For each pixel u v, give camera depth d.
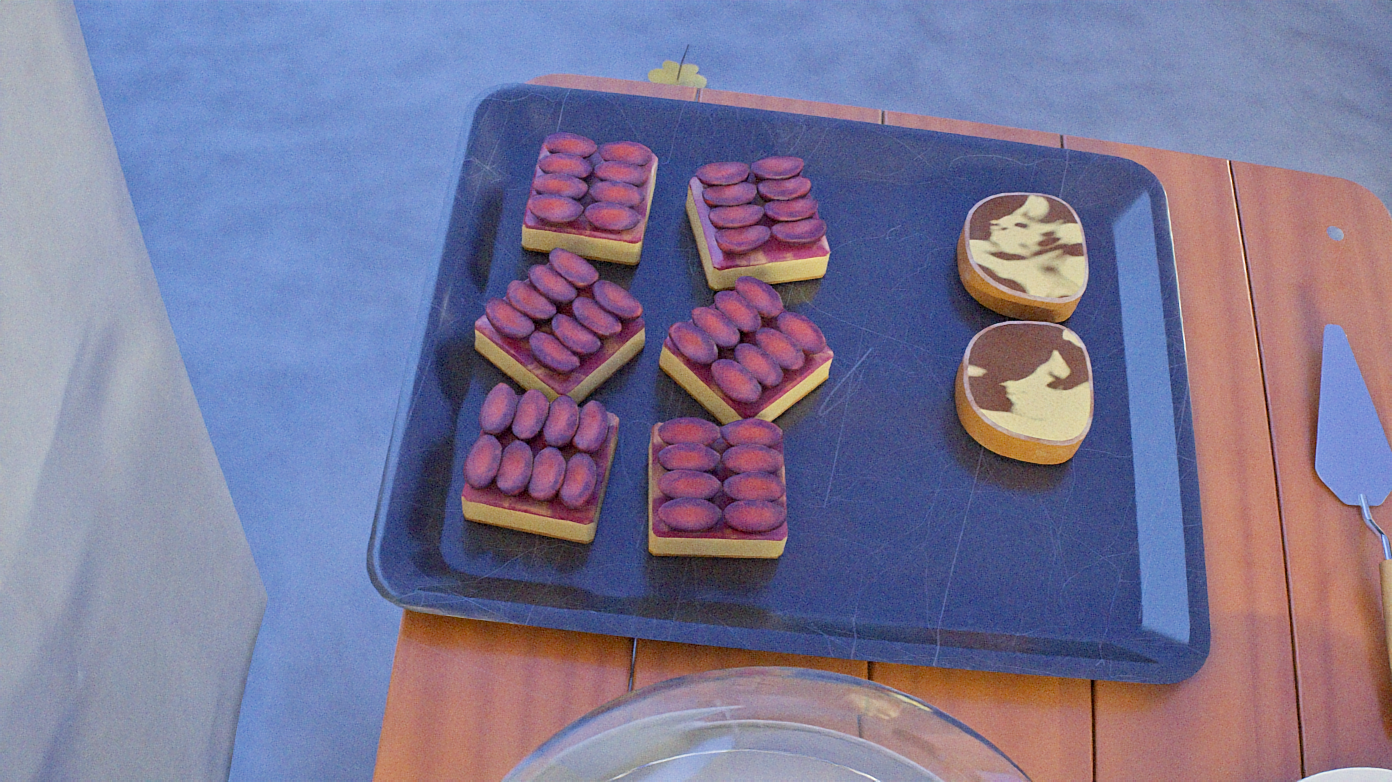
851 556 0.838
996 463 0.877
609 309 0.868
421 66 2.049
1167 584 0.829
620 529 0.836
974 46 2.151
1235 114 2.128
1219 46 2.204
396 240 1.887
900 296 0.936
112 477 1.016
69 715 0.957
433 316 0.876
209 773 1.327
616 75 2.064
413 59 2.055
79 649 0.966
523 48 2.079
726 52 2.103
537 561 0.822
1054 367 0.884
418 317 0.875
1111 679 0.786
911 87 2.095
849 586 0.828
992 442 0.871
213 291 1.826
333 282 1.846
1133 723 0.796
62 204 0.868
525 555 0.823
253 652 1.583
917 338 0.920
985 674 0.806
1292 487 0.884
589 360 0.863
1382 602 0.832
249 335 1.796
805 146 0.979
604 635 0.803
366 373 1.781
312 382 1.768
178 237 1.866
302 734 1.539
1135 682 0.786
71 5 0.832
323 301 1.830
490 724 0.771
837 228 0.960
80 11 2.070
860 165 0.982
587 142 0.933
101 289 0.956
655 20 2.127
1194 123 2.109
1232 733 0.796
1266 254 0.981
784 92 2.070
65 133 0.856
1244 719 0.801
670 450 0.821
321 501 1.687
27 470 0.852
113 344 0.992
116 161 0.947
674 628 0.785
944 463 0.874
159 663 1.160
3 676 0.845
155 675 1.149
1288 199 1.010
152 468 1.110
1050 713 0.796
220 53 2.039
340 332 1.808
